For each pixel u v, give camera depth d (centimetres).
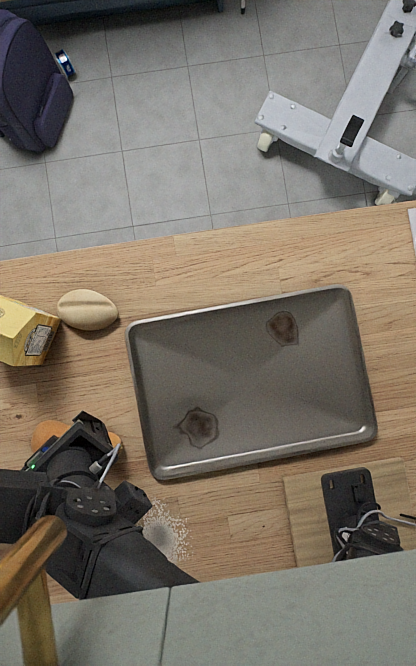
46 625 12.3
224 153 160.1
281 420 65.9
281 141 160.3
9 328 53.3
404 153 160.2
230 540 65.4
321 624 13.3
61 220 159.0
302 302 66.6
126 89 160.9
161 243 67.0
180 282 66.8
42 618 12.2
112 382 66.2
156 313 66.6
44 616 12.3
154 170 159.8
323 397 66.0
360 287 66.8
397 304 66.7
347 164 139.7
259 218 159.2
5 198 159.3
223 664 12.2
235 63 161.3
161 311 66.6
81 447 53.0
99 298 63.2
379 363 66.4
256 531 65.4
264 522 65.5
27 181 159.6
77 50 161.4
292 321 66.5
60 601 65.0
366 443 65.9
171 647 13.3
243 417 65.9
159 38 161.6
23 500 40.4
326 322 66.5
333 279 66.8
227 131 160.4
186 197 159.4
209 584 16.6
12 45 122.2
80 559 35.3
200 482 65.7
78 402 66.1
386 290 66.8
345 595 14.6
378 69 140.9
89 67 161.2
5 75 123.6
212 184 159.6
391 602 13.9
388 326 66.6
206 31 161.8
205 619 14.5
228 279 66.8
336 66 161.4
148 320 64.8
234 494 65.6
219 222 159.1
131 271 66.8
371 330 66.6
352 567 16.3
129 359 64.5
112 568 32.6
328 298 66.6
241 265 66.9
